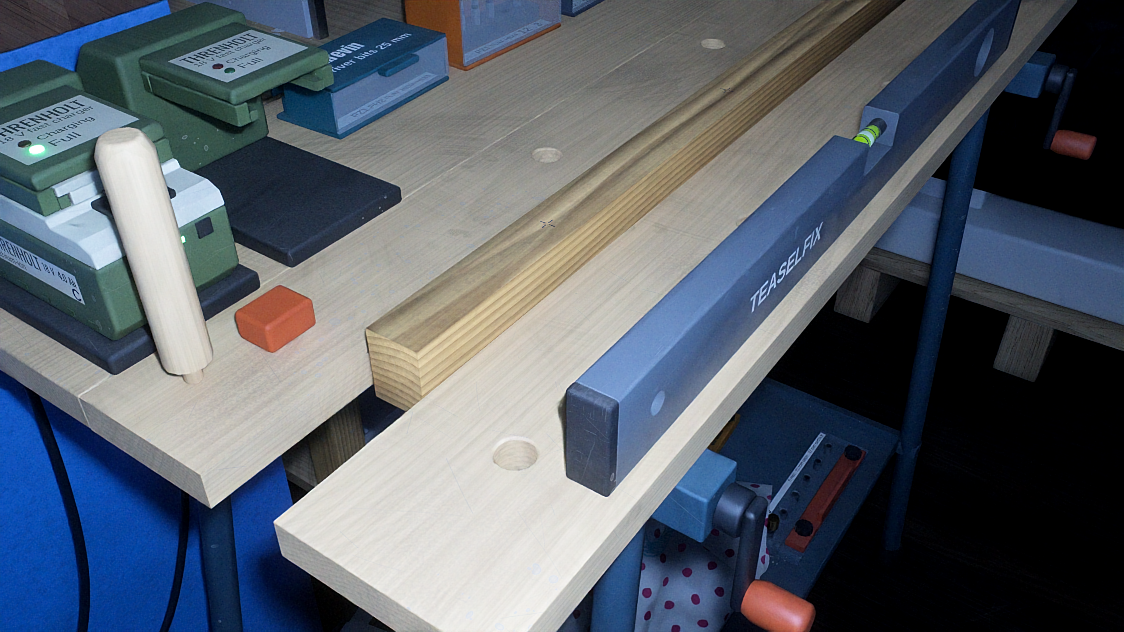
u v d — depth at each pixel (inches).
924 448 61.61
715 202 24.37
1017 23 33.66
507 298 20.43
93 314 19.09
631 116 28.28
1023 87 33.84
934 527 56.54
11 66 24.29
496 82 30.25
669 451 17.44
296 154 25.55
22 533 29.26
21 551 29.45
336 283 21.69
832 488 44.61
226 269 20.54
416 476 17.01
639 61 31.46
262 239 22.30
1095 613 51.92
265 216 23.08
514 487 16.78
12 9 23.86
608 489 16.42
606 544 16.00
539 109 28.70
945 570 54.12
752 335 20.09
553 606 15.02
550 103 29.02
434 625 14.60
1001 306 65.05
